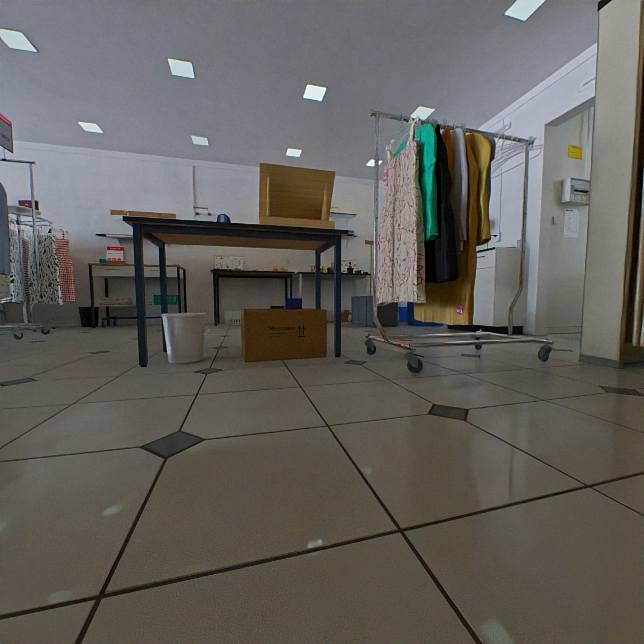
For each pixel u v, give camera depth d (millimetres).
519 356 1877
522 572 379
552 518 473
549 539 431
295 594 352
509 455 670
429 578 372
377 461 648
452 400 1046
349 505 508
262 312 1717
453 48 2531
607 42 1526
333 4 2152
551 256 3114
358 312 4284
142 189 4383
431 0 2121
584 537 434
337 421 866
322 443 732
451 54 2594
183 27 2329
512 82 2925
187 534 443
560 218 3109
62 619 321
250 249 4850
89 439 750
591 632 307
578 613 327
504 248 3007
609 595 346
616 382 1266
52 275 3563
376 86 2991
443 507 501
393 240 1668
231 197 4715
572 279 3216
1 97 3100
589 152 3150
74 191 4164
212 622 320
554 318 3188
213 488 554
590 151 3153
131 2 2124
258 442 737
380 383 1266
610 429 802
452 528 455
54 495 531
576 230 3177
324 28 2346
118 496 530
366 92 3079
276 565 391
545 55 2594
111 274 3938
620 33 1472
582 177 3149
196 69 2761
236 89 3029
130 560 397
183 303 4646
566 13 2205
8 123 2830
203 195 4606
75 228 4200
